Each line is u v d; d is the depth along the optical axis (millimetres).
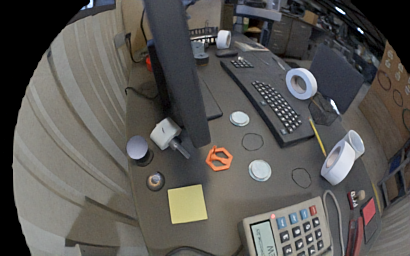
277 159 402
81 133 222
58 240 81
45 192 83
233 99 488
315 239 276
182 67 137
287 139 398
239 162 395
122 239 279
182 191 350
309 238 269
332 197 355
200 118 220
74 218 143
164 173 377
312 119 475
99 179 279
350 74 618
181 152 384
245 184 372
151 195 352
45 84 58
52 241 66
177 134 387
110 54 387
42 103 67
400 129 818
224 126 439
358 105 1801
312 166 398
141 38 690
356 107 1752
